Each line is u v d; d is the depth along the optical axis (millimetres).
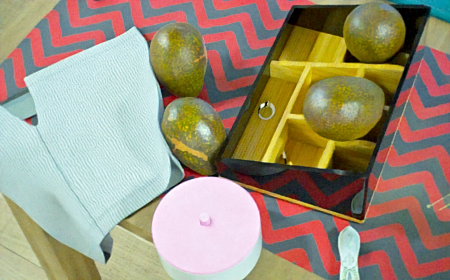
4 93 1113
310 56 1093
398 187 986
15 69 1137
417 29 1043
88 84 1093
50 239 1340
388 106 945
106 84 1087
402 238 945
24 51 1155
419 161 1004
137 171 1021
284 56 1096
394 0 1153
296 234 959
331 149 931
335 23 1093
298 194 955
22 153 1045
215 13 1170
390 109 926
